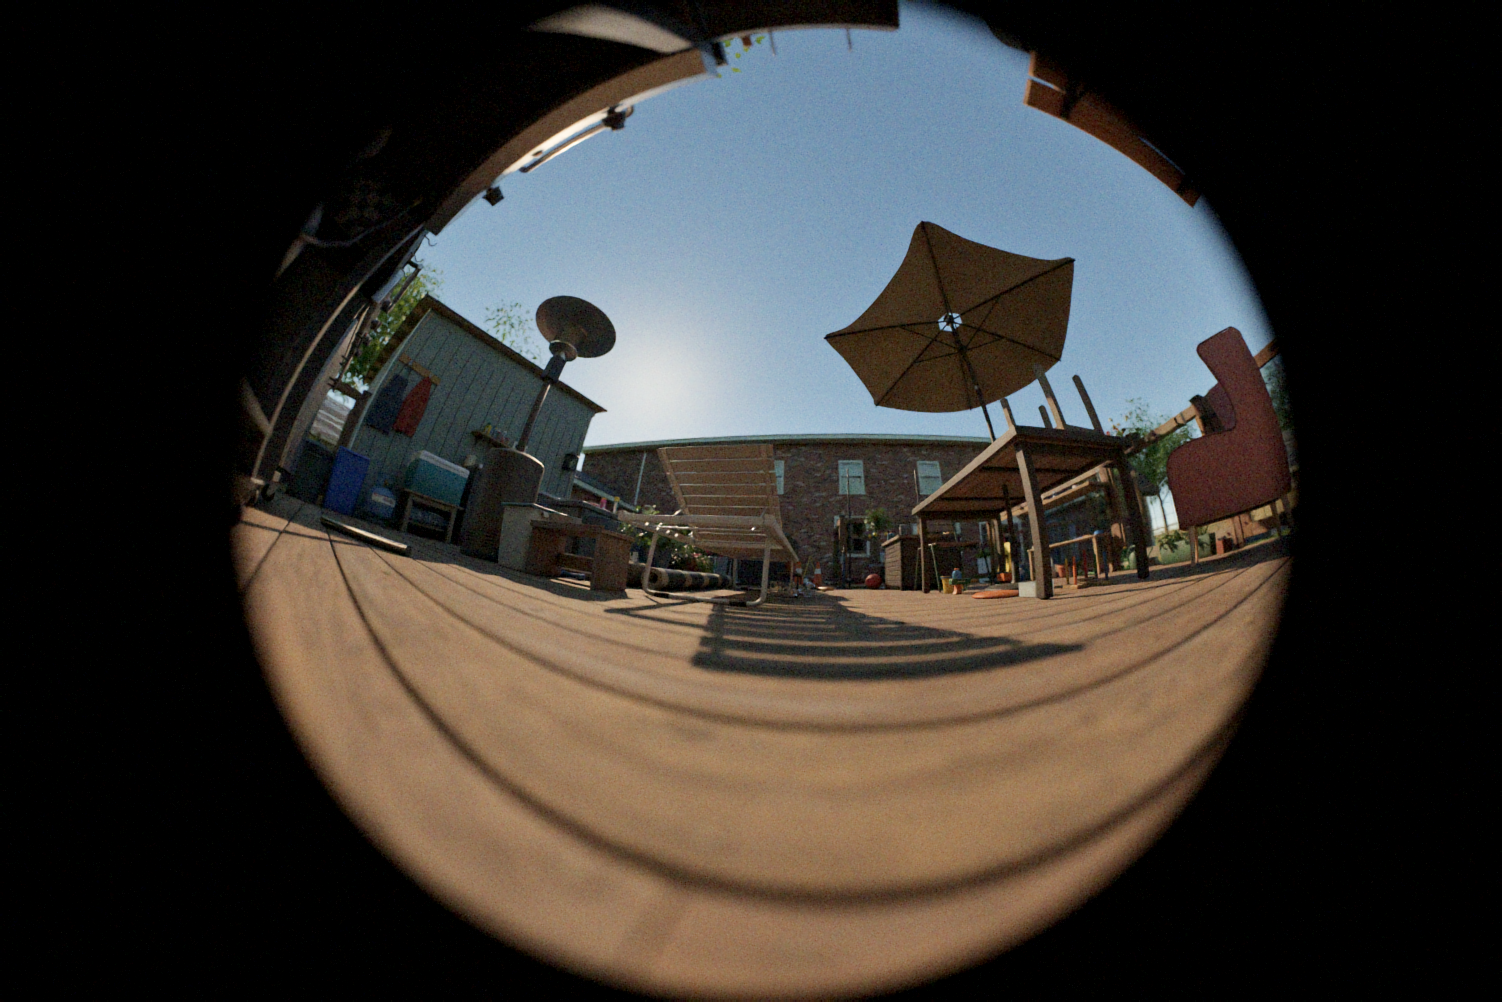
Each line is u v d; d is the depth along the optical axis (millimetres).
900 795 85
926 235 1178
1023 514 2895
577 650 283
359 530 403
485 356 2496
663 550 2190
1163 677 70
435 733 60
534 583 813
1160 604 236
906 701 203
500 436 2924
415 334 1495
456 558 904
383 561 330
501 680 151
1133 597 378
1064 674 167
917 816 67
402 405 1528
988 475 1429
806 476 11436
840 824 71
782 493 11339
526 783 64
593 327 2143
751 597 1606
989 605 858
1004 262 1119
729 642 453
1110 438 813
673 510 11914
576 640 321
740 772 114
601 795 75
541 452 3671
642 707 180
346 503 893
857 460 11328
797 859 52
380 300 309
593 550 2093
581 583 1176
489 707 109
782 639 502
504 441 2935
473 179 180
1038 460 1166
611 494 10415
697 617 703
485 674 148
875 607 1126
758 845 60
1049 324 1425
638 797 81
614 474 13066
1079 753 62
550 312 1858
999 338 1956
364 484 1195
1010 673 215
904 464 10913
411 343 1481
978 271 1302
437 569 508
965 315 1920
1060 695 134
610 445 13131
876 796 88
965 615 697
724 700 216
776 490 1378
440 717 74
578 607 570
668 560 2301
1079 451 888
